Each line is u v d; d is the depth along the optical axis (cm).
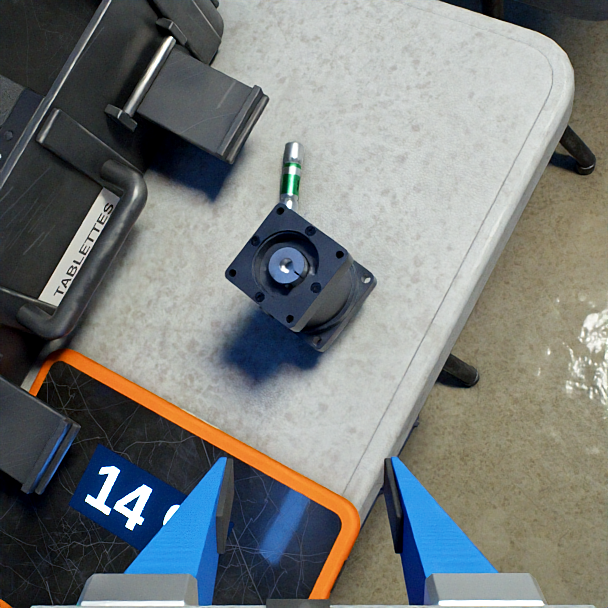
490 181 49.0
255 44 56.1
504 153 49.1
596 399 113.7
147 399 51.4
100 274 50.1
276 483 47.7
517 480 114.6
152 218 55.6
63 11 58.0
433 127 50.9
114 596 15.6
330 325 45.5
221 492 21.6
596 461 112.0
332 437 48.6
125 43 48.2
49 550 51.2
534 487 113.7
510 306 119.9
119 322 54.7
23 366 54.7
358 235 50.8
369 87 52.8
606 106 121.9
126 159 53.6
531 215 121.8
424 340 48.4
